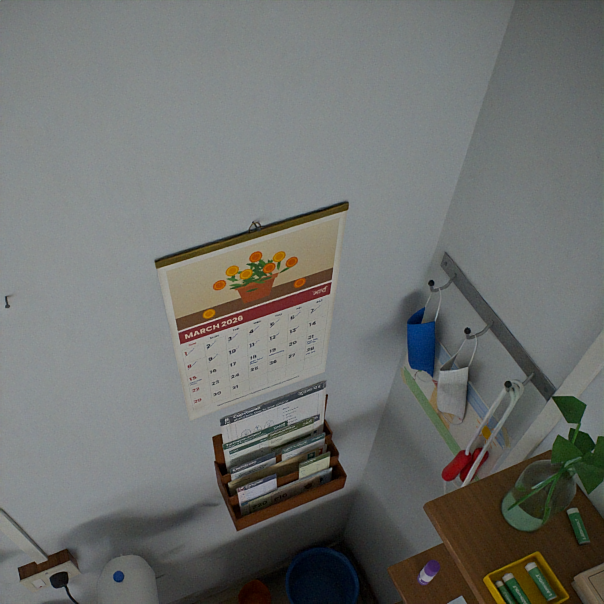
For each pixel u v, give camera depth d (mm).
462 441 1177
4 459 1030
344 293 1040
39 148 623
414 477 1459
